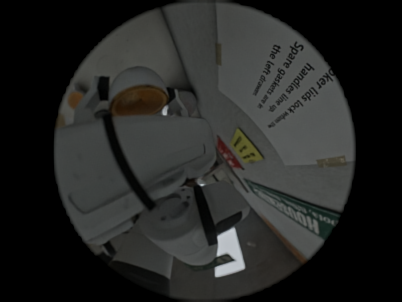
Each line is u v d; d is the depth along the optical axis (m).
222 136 0.497
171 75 0.251
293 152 0.105
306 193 0.096
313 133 0.054
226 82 0.152
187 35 0.086
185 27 0.062
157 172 0.061
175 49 0.157
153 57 0.146
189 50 0.136
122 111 0.053
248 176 0.514
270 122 0.126
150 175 0.055
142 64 0.145
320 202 0.053
